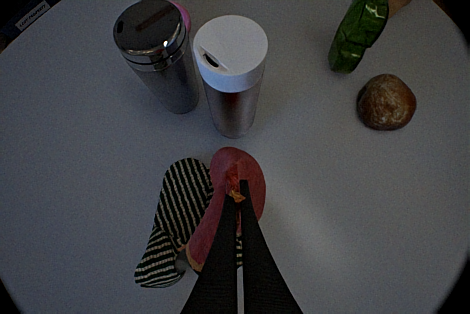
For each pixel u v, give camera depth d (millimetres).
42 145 405
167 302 334
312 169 377
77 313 330
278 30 448
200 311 58
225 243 76
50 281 344
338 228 352
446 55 427
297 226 356
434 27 446
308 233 352
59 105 425
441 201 354
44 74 446
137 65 258
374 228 349
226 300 60
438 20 452
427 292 318
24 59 461
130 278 344
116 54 449
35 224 369
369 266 335
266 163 382
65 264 351
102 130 408
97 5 488
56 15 489
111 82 432
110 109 418
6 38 1055
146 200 374
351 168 375
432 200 355
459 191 356
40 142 407
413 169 370
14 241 361
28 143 408
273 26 451
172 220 358
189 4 474
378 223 351
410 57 426
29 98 433
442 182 362
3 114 428
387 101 343
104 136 405
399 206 356
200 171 373
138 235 360
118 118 412
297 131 394
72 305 334
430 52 429
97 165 392
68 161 395
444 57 425
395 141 384
